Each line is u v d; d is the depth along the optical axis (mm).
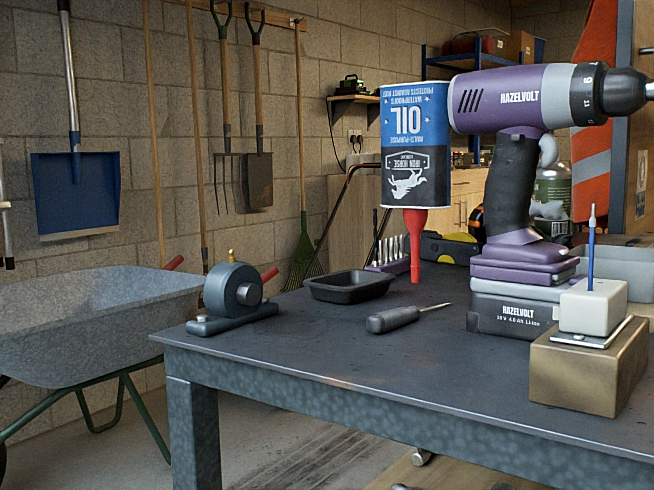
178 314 2026
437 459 1107
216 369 617
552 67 565
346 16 3806
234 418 2487
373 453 2172
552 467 426
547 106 564
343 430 2356
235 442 2281
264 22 3130
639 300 665
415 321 683
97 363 1841
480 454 457
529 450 434
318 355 577
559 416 435
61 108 2365
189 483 668
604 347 434
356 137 3925
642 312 629
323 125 3697
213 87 2978
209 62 2947
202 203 2861
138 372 2740
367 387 498
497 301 614
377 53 4118
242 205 3194
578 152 1521
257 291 675
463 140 5297
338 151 3839
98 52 2475
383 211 3551
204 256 2895
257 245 3305
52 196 2304
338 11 3737
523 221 615
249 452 2202
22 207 2271
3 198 2156
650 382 492
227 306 659
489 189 624
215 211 3044
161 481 2021
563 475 422
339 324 678
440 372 526
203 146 2950
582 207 1534
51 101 2332
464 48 4548
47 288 2234
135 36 2609
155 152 2642
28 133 2269
